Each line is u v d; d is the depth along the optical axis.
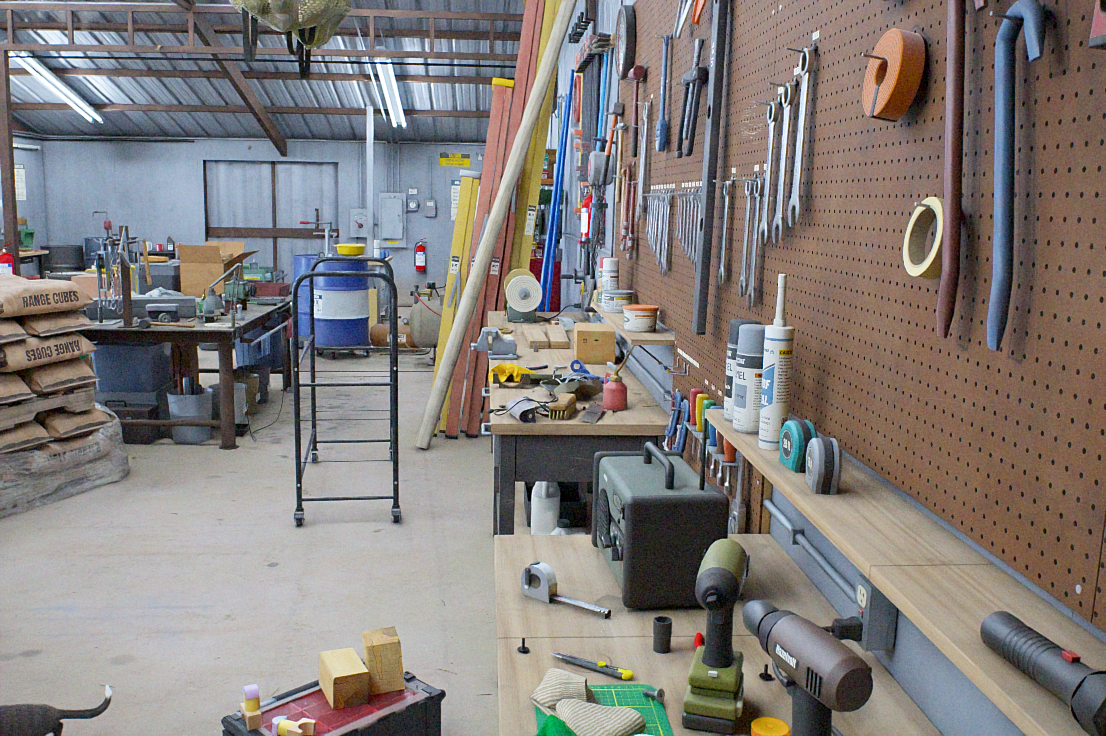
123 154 14.163
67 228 14.288
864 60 1.539
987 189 1.156
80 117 13.351
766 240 2.003
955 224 1.180
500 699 1.375
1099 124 0.938
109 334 6.088
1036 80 1.049
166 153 14.203
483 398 7.351
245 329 6.637
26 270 13.623
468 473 5.853
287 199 14.602
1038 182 1.046
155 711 3.050
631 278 3.985
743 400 1.828
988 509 1.147
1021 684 0.870
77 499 5.159
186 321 6.361
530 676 1.445
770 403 1.702
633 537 1.652
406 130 13.983
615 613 1.676
